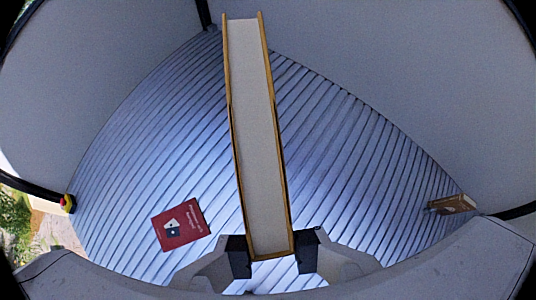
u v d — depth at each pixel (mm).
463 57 234
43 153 316
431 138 517
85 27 284
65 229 1077
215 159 565
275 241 79
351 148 596
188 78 683
